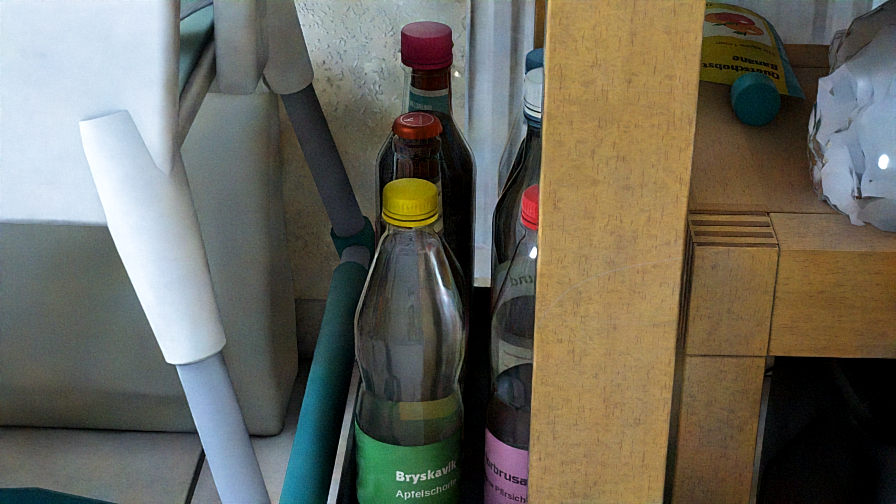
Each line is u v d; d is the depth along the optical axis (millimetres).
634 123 761
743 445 1040
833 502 1170
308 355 1718
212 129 1429
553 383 827
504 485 982
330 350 1131
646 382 825
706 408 1028
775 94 1127
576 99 757
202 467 1552
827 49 1273
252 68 973
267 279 1512
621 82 752
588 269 797
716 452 1043
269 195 1471
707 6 1248
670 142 764
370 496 994
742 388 1020
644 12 736
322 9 1553
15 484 1524
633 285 800
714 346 1007
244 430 881
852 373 1155
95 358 1526
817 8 1474
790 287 987
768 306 993
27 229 1466
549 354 820
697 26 738
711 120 1146
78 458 1562
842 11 1470
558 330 813
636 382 825
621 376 824
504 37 1496
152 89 804
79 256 1478
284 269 1625
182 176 838
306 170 1630
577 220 785
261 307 1522
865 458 1128
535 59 1106
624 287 801
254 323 1527
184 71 958
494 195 1569
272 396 1574
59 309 1496
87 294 1494
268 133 1440
